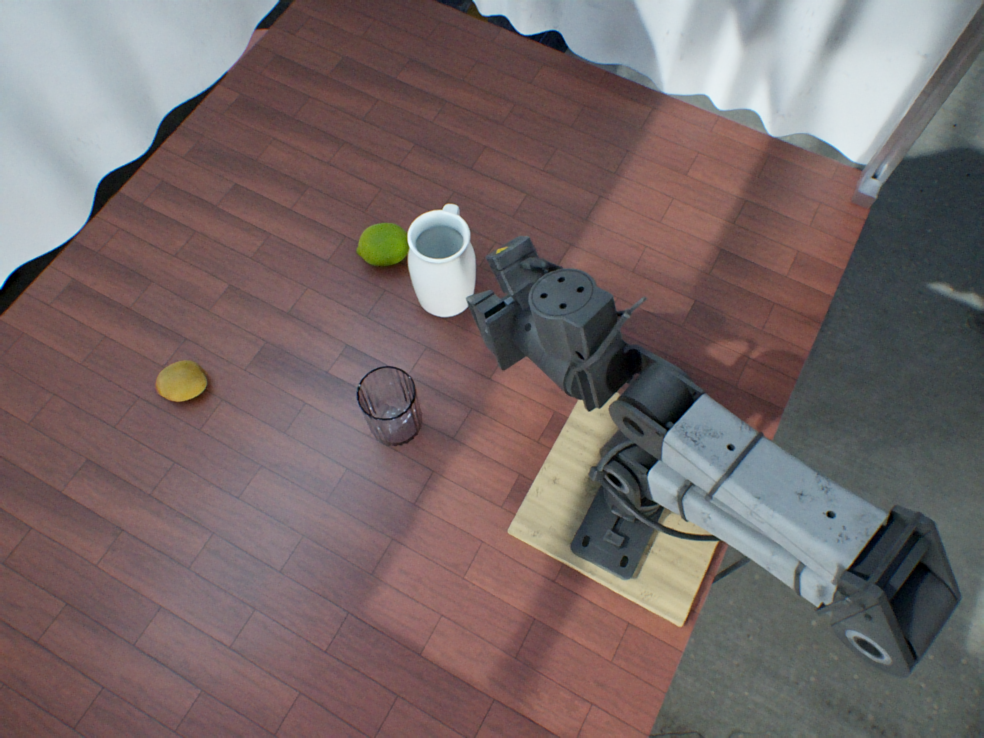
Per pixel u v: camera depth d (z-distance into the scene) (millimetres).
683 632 829
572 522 865
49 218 989
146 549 862
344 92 1143
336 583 848
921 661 1641
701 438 630
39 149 940
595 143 1107
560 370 707
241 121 1119
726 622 1670
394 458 908
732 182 1079
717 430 633
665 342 974
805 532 580
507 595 844
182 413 930
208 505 884
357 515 880
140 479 896
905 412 1876
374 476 899
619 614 837
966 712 1601
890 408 1880
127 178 1583
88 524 874
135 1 975
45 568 853
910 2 889
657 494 741
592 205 1062
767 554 653
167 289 1001
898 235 2090
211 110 1127
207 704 797
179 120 1647
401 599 841
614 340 668
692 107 1136
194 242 1032
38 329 976
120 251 1025
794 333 981
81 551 861
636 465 737
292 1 1797
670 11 1040
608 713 796
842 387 1903
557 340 659
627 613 837
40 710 795
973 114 2266
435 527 875
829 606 600
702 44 1063
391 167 1086
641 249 1032
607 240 1038
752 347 972
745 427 633
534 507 872
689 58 1086
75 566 854
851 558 560
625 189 1073
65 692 802
